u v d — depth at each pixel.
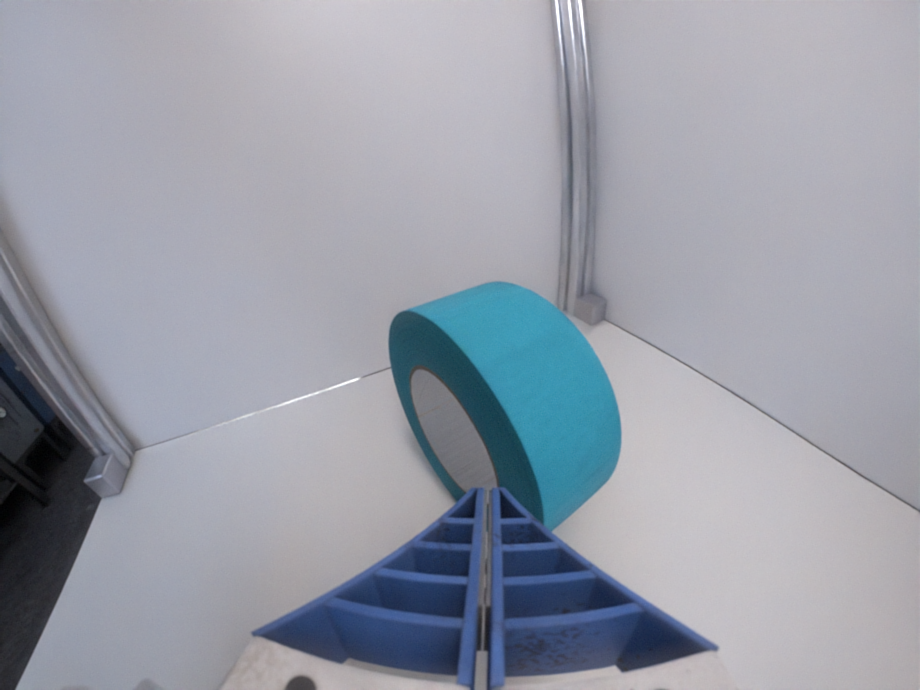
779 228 0.165
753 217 0.184
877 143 0.080
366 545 0.160
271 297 0.239
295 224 0.227
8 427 0.589
